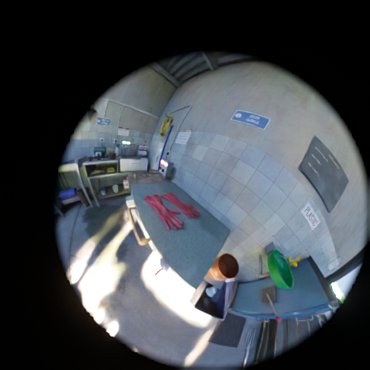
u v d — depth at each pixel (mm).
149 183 469
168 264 189
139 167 873
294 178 260
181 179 726
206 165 544
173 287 506
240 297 503
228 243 670
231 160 441
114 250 335
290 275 198
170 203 439
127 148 577
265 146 291
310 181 187
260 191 415
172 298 390
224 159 461
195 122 420
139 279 352
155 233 247
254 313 204
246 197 476
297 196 278
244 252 609
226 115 290
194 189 677
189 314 294
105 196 460
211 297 560
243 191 475
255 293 421
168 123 482
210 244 356
